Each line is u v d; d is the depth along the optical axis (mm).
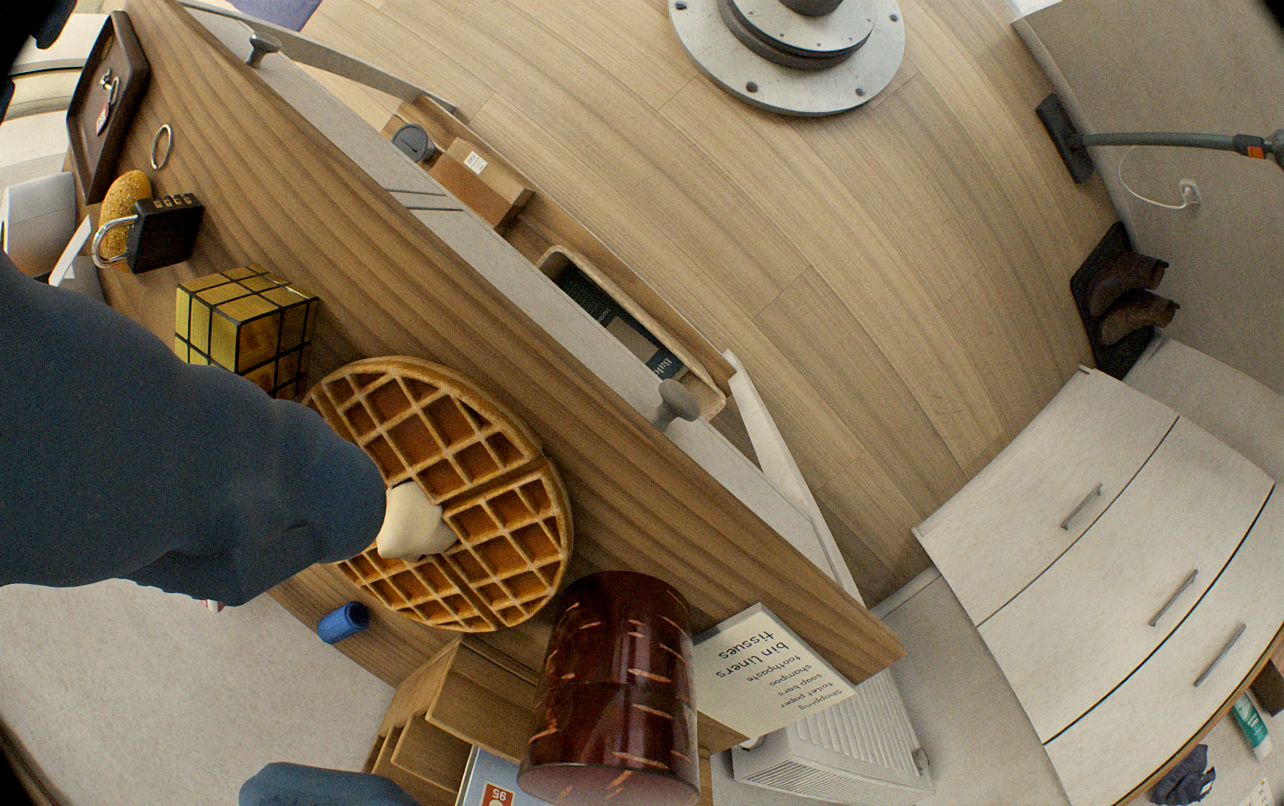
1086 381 940
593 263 789
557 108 806
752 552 235
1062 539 775
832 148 831
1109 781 319
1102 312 881
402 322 185
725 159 853
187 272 166
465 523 215
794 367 1041
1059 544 775
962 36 666
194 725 147
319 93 238
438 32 704
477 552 218
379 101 767
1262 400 431
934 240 901
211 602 188
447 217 265
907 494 1189
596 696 165
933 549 1103
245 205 155
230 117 131
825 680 276
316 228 164
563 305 317
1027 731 677
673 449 224
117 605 142
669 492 219
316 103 220
